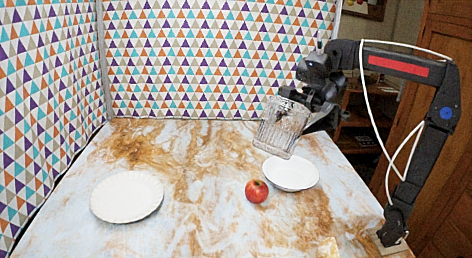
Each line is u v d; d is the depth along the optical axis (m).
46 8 0.544
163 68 0.997
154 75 1.001
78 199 0.600
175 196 0.664
